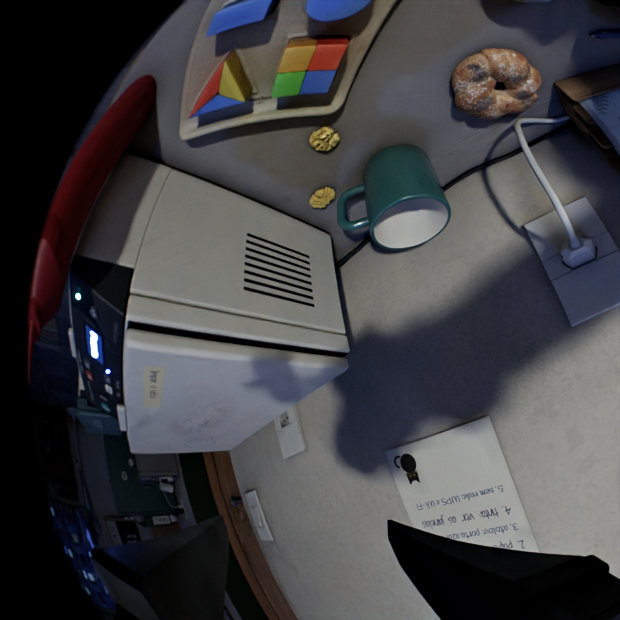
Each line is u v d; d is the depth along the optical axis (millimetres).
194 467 930
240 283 210
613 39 197
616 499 297
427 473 366
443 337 373
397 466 380
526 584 62
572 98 250
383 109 232
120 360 104
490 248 362
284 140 204
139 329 105
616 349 310
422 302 387
